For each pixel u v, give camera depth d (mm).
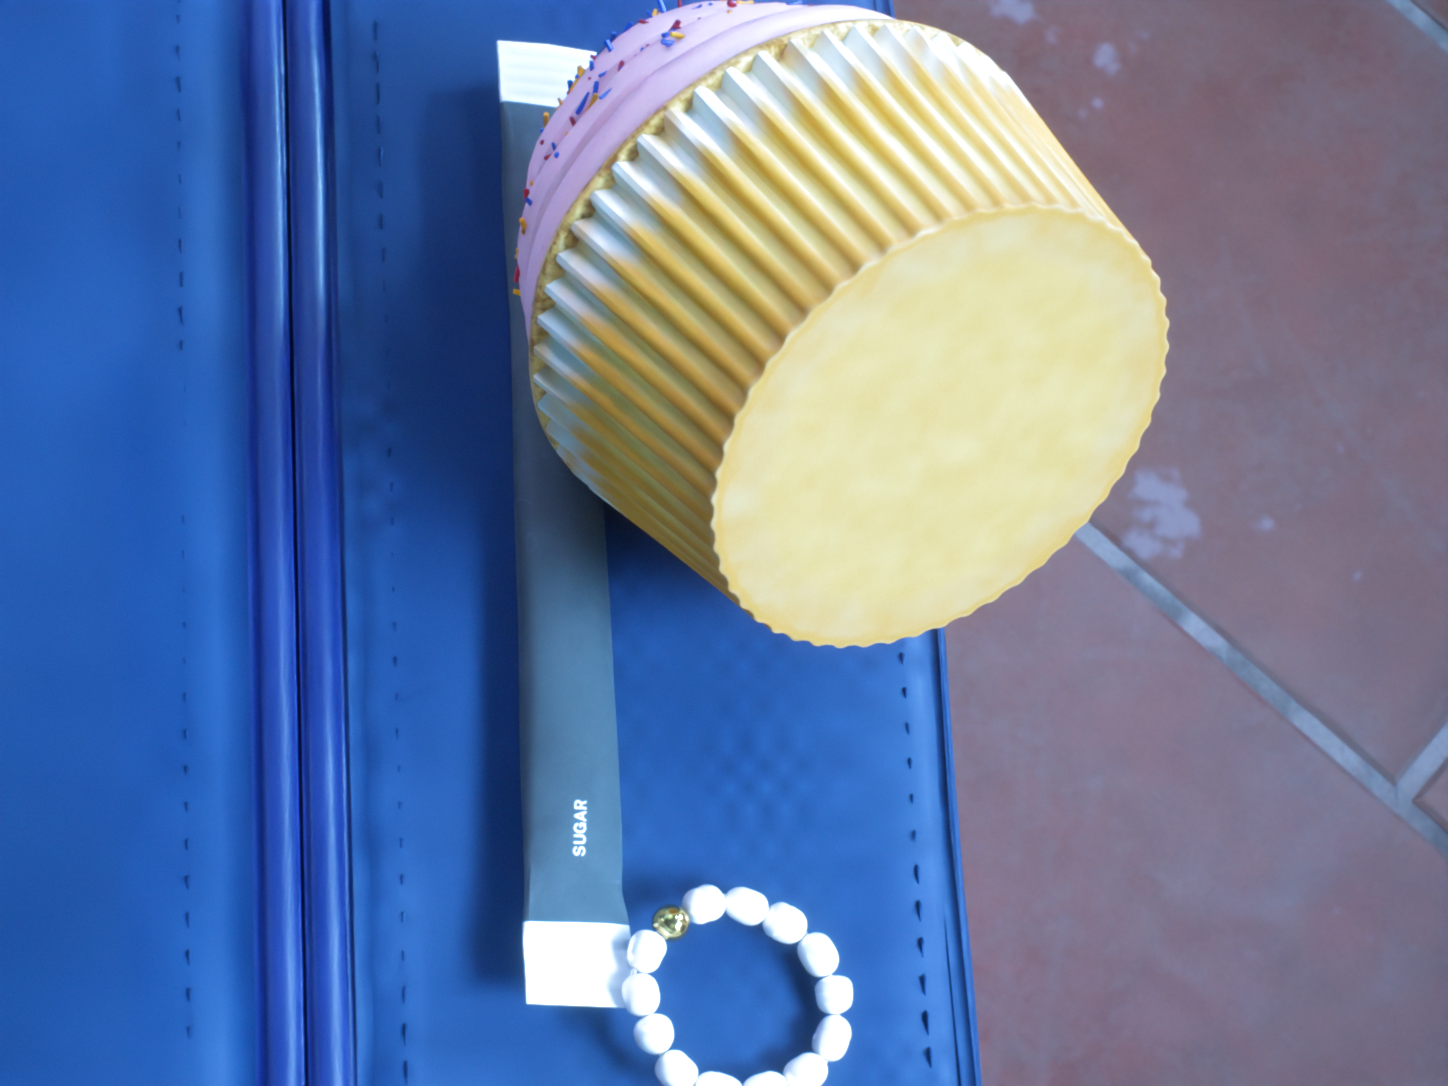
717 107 354
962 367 355
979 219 344
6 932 371
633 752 390
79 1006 369
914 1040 383
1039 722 866
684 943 383
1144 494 890
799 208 346
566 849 376
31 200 396
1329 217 924
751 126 354
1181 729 872
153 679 381
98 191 397
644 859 386
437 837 381
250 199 402
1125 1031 846
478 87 410
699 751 390
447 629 388
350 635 387
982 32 923
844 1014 383
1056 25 927
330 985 375
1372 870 869
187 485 388
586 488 390
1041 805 860
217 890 375
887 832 389
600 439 364
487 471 395
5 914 372
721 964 383
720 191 351
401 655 386
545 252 363
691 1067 371
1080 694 870
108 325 392
